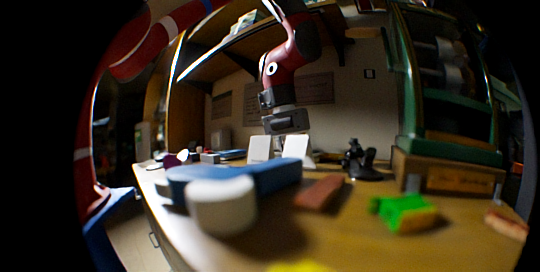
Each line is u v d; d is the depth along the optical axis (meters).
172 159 0.232
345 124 0.548
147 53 0.146
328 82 0.537
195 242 0.101
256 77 0.663
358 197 0.206
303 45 0.282
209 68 0.591
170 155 0.231
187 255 0.084
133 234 0.930
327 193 0.194
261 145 0.433
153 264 0.720
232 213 0.121
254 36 0.402
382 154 0.512
